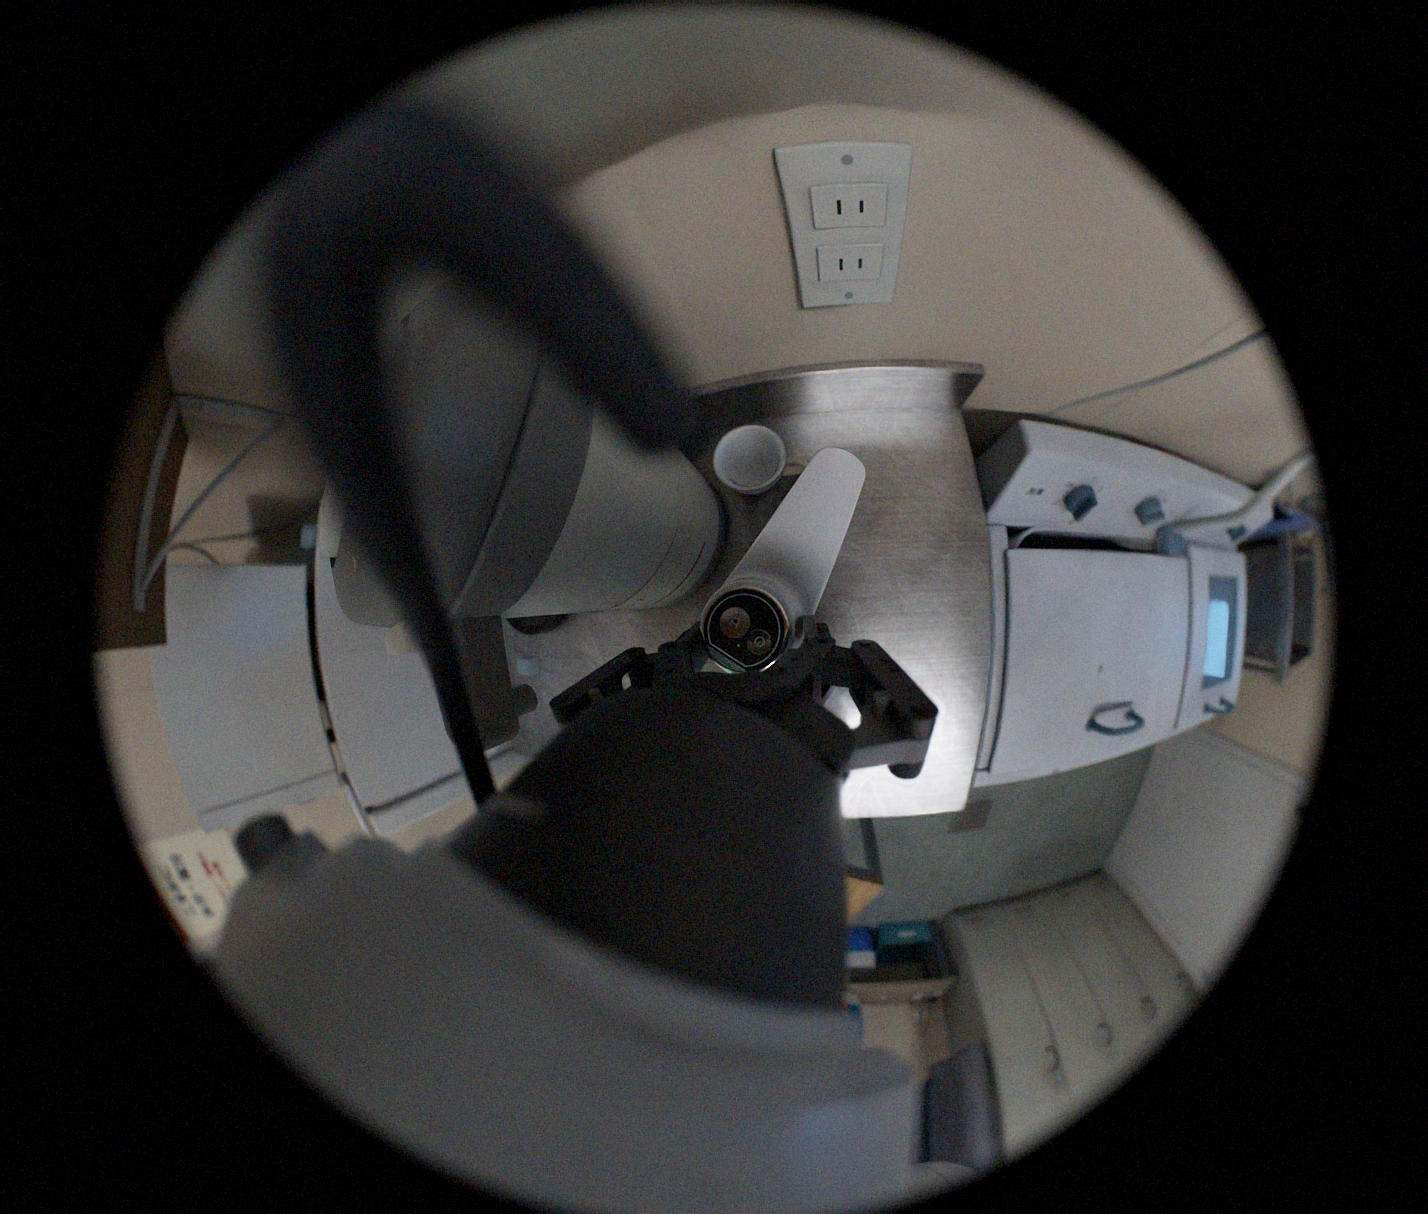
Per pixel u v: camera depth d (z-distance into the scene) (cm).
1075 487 16.2
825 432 27.8
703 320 16.6
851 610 28.4
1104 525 18.4
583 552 13.9
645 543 18.2
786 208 6.9
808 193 5.7
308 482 17.0
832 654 12.3
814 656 10.5
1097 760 19.1
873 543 27.3
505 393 6.7
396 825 24.5
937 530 25.0
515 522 9.3
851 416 26.6
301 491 17.4
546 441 8.9
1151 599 14.8
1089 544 25.9
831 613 29.1
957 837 91.4
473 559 8.8
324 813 27.8
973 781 26.7
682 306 15.0
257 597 10.9
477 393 6.0
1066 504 18.0
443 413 5.4
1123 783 54.9
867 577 27.7
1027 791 79.8
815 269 10.9
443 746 36.3
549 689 42.3
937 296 10.9
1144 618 15.5
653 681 9.8
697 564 27.1
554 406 8.7
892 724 7.8
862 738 7.6
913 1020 47.4
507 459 7.9
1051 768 22.3
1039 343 10.4
